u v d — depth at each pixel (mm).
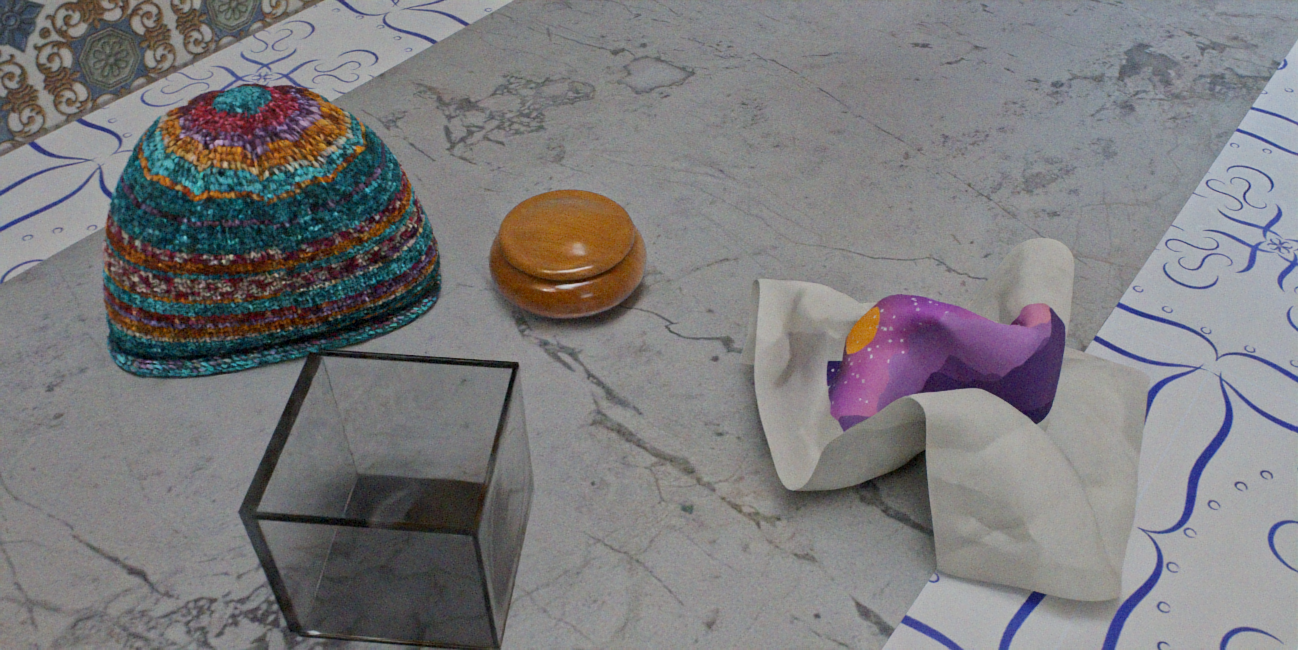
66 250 569
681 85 689
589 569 433
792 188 613
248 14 722
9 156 631
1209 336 533
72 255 567
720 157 634
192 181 445
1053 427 478
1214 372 515
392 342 523
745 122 660
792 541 443
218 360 503
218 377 506
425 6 762
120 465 468
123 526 446
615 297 520
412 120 658
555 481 464
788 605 422
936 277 560
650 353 519
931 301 457
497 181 615
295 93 484
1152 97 684
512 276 518
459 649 407
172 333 482
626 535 445
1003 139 650
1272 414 497
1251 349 527
